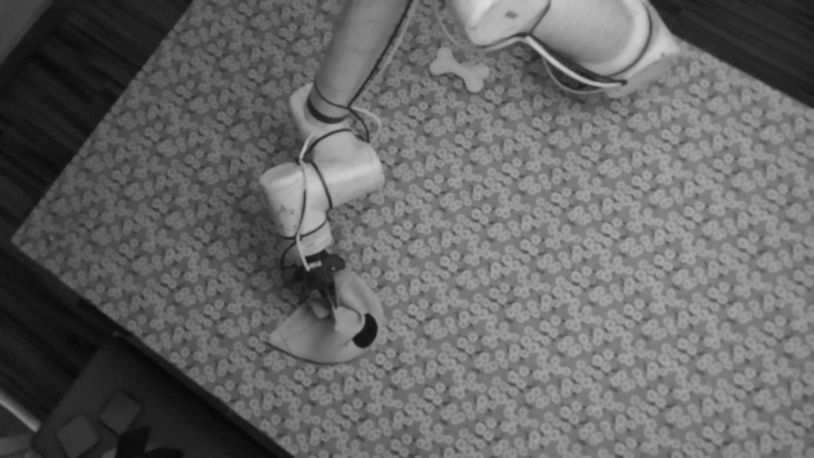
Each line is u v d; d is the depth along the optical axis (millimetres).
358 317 1357
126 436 1563
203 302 1423
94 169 1510
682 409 1295
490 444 1312
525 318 1357
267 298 1413
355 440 1336
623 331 1335
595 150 1417
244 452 1659
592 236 1380
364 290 1383
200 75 1536
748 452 1269
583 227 1386
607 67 1123
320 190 1169
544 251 1382
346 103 1137
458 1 709
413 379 1351
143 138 1515
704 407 1292
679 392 1302
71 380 2212
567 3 833
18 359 2243
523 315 1359
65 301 2271
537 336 1348
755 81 1418
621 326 1337
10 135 2421
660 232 1370
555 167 1417
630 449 1288
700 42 1450
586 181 1405
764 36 2251
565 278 1367
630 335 1332
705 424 1286
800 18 2253
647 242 1368
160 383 1714
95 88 2431
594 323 1343
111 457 1672
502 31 757
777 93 1409
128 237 1468
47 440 1707
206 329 1410
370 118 1477
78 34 2484
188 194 1477
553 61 869
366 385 1357
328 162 1186
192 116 1516
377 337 1365
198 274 1437
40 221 1495
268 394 1370
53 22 2482
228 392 1378
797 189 1364
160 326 1420
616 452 1289
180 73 1541
